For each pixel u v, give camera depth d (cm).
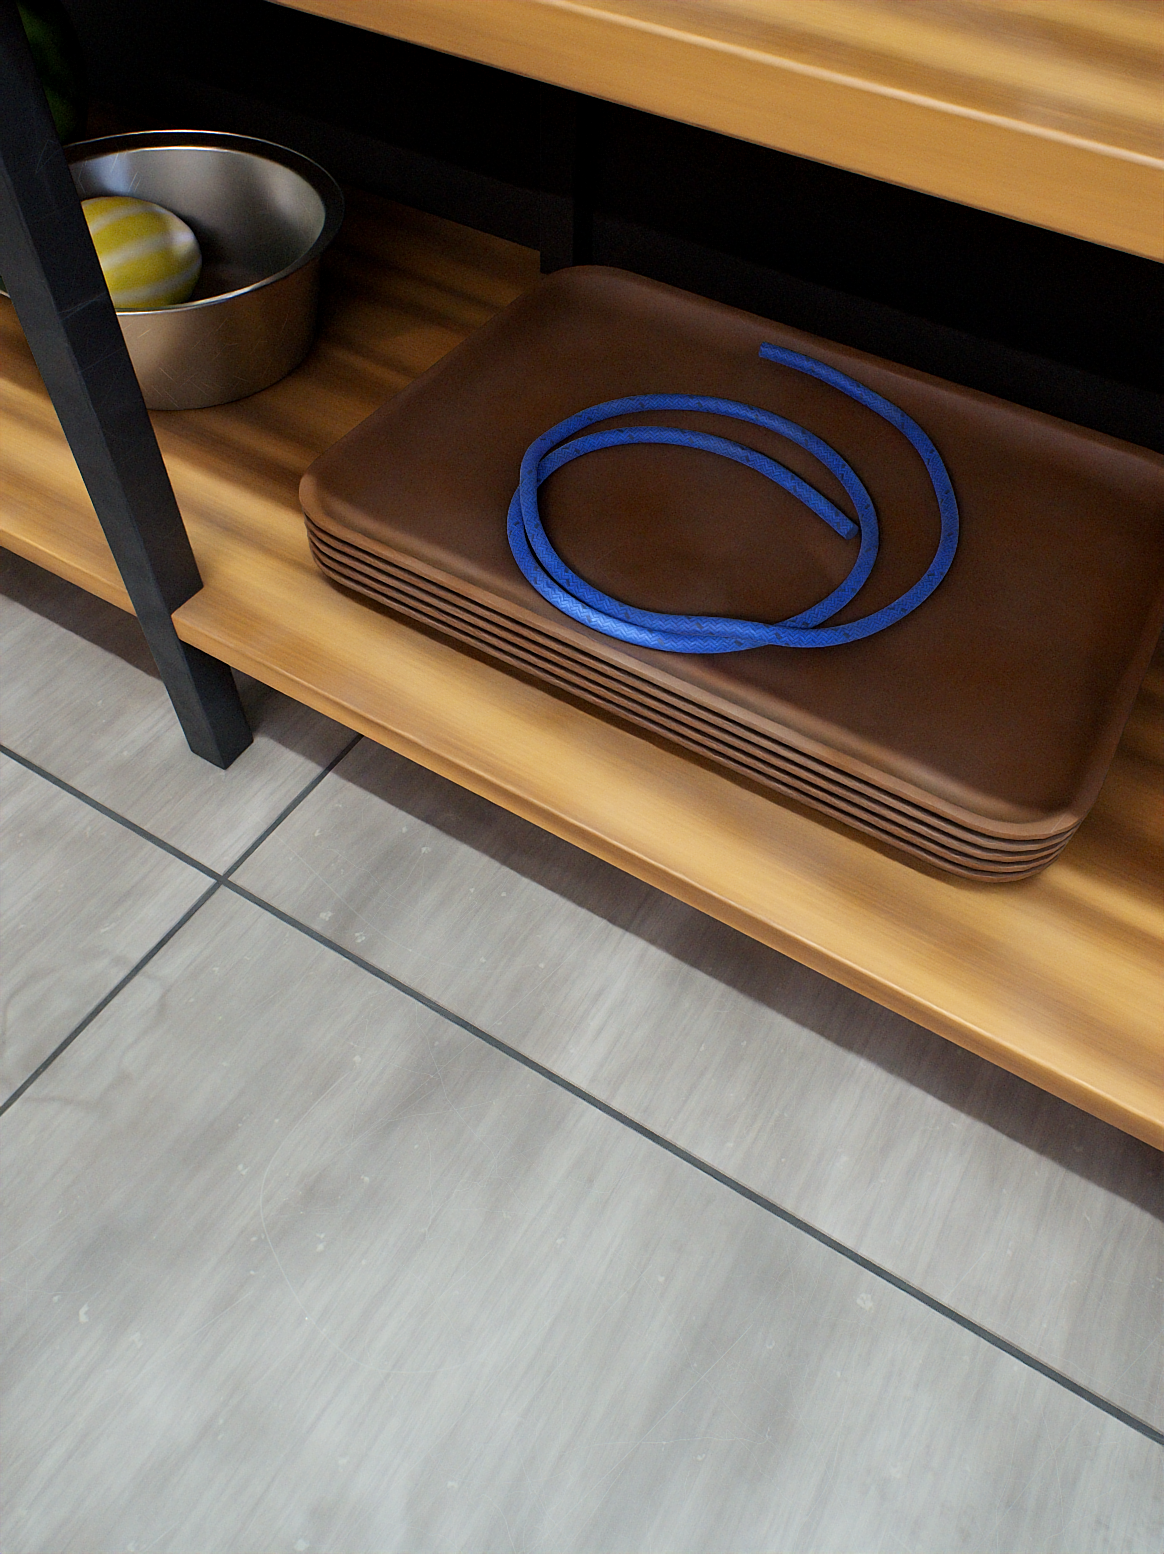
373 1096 59.1
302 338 73.8
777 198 74.0
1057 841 48.4
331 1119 58.3
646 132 75.7
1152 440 72.0
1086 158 23.4
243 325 68.0
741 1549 47.6
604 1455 49.5
